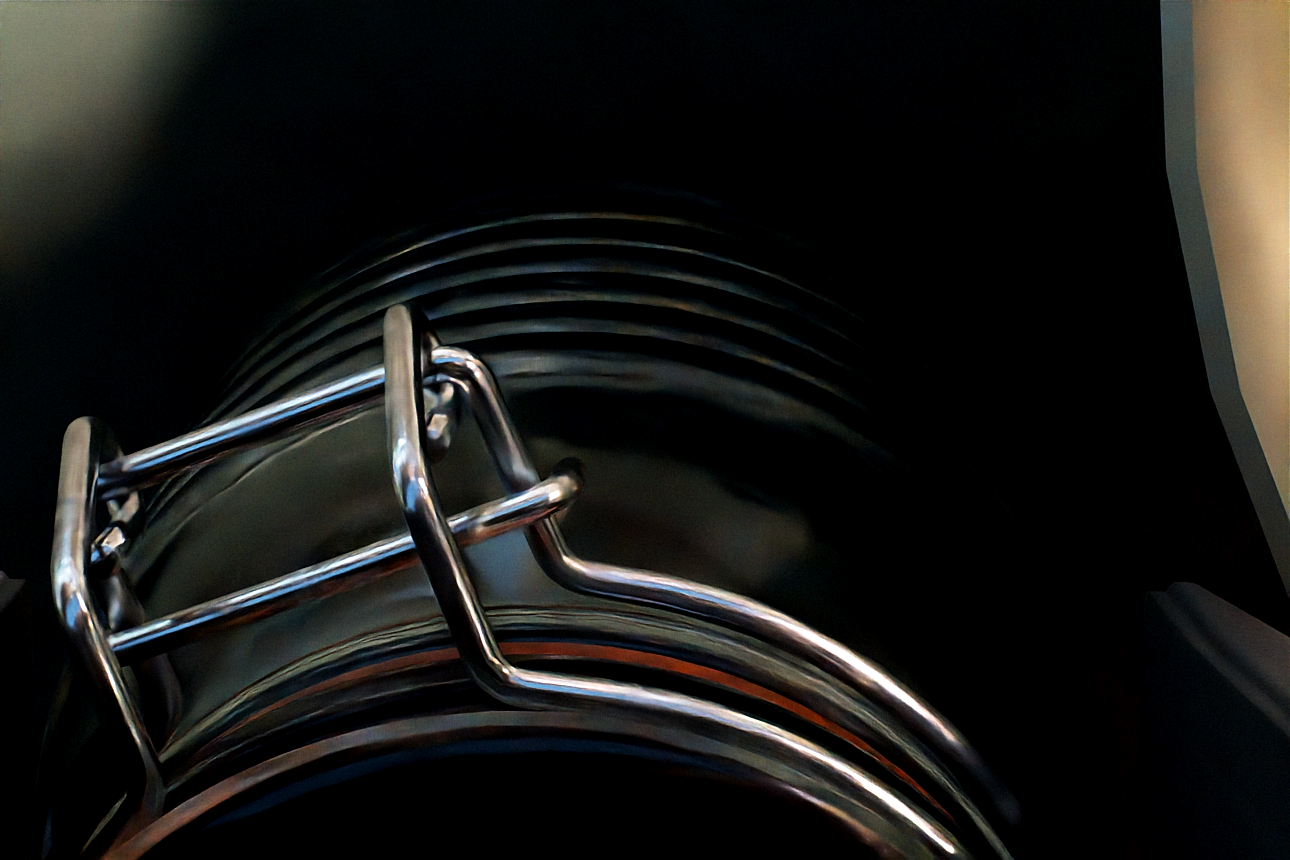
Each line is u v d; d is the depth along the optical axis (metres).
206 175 0.237
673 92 0.234
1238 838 0.155
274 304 0.239
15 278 0.239
